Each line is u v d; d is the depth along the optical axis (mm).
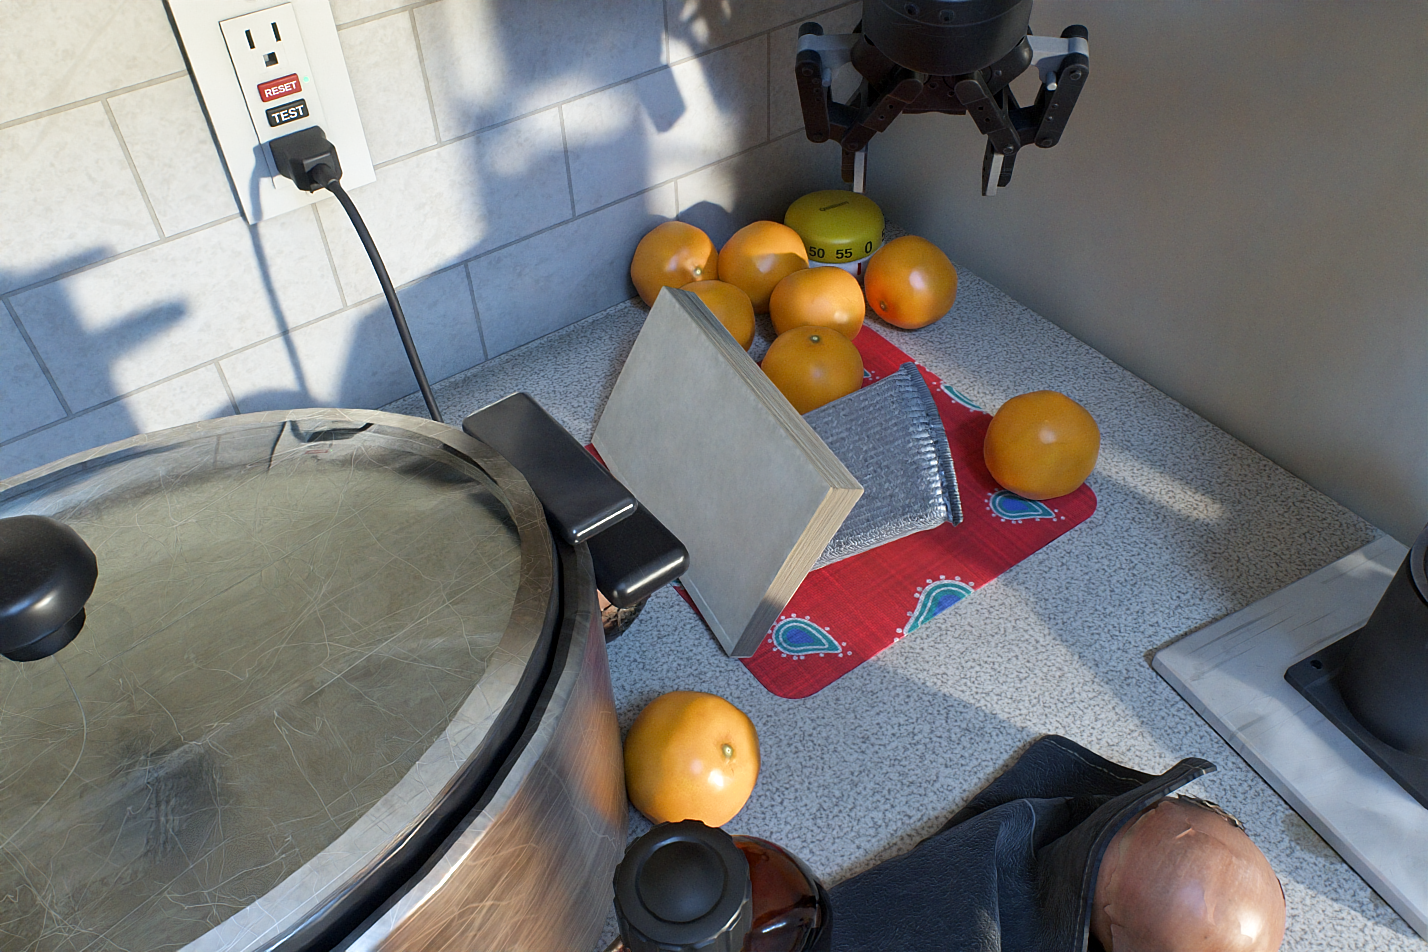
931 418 554
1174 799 433
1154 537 613
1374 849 472
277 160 571
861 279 778
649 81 692
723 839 268
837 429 571
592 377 726
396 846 313
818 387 649
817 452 531
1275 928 407
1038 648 565
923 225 831
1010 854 471
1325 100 547
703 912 256
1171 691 544
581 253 736
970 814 492
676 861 263
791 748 530
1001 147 588
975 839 456
